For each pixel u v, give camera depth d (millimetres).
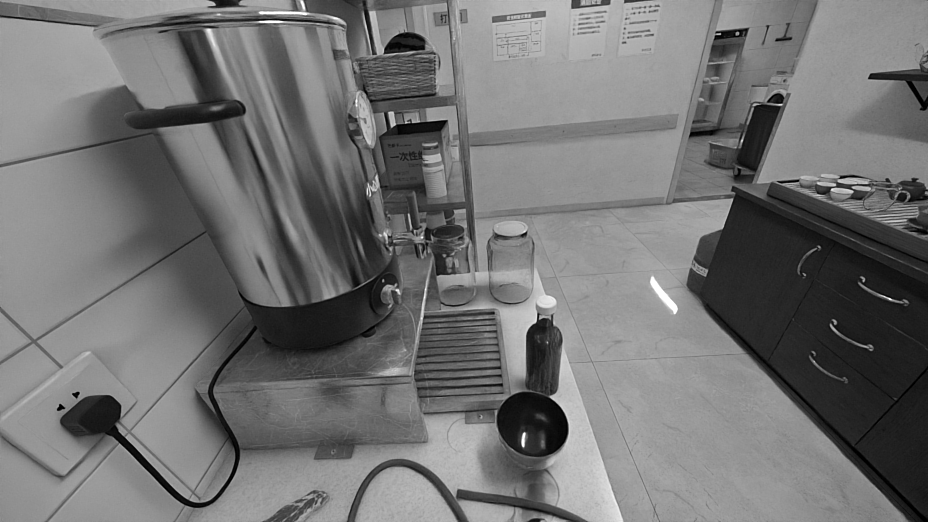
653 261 2460
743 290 1633
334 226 416
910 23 1305
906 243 1020
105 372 365
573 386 587
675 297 2089
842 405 1211
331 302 452
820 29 1635
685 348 1734
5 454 292
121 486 380
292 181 369
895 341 1041
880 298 1072
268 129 338
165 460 433
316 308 448
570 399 565
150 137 444
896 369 1044
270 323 463
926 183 1291
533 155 3094
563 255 2649
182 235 482
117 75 408
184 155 344
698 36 2603
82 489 344
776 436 1315
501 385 593
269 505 464
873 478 1165
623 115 2907
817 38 1652
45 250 328
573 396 569
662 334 1832
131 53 298
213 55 298
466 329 699
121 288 395
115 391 373
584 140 3019
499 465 483
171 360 451
